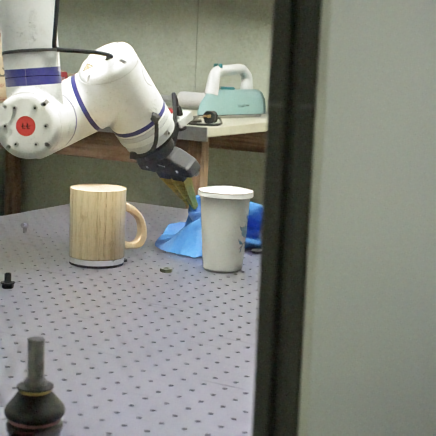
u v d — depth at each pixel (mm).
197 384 1138
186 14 3313
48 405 926
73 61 3554
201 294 1548
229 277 1665
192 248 1811
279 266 615
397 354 745
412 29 698
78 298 1490
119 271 1677
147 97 1752
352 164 631
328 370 633
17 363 1185
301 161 596
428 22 724
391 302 721
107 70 1704
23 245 1849
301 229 601
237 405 1078
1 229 1992
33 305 1441
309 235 599
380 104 661
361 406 691
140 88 1737
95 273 1653
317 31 583
